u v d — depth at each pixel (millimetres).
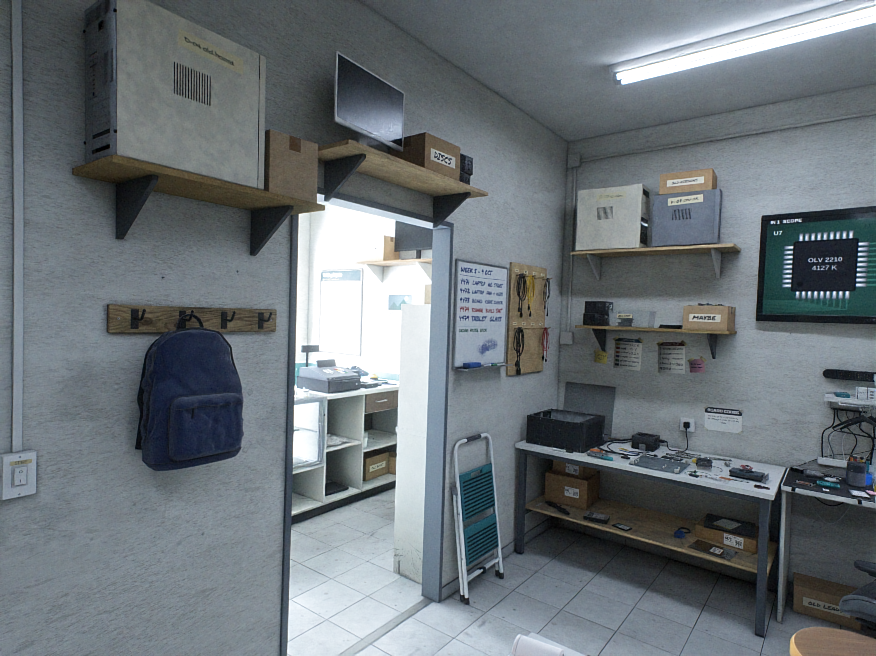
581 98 3283
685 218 3372
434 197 2798
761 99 3241
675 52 2654
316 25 2155
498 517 3502
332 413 4702
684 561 3601
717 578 3402
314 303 5887
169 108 1489
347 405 4586
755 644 2728
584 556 3634
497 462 3461
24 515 1460
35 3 1432
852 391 3071
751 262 3362
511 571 3384
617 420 3871
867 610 2266
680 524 3465
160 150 1475
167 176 1480
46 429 1488
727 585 3317
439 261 2966
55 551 1521
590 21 2440
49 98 1462
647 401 3744
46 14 1451
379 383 4747
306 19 2115
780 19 2390
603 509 3682
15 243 1407
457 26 2512
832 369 3097
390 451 5153
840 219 3053
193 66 1538
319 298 5815
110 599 1641
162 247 1711
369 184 2428
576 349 4055
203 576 1876
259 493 2039
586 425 3430
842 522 3105
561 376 4130
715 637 2771
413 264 4974
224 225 1875
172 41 1489
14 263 1407
